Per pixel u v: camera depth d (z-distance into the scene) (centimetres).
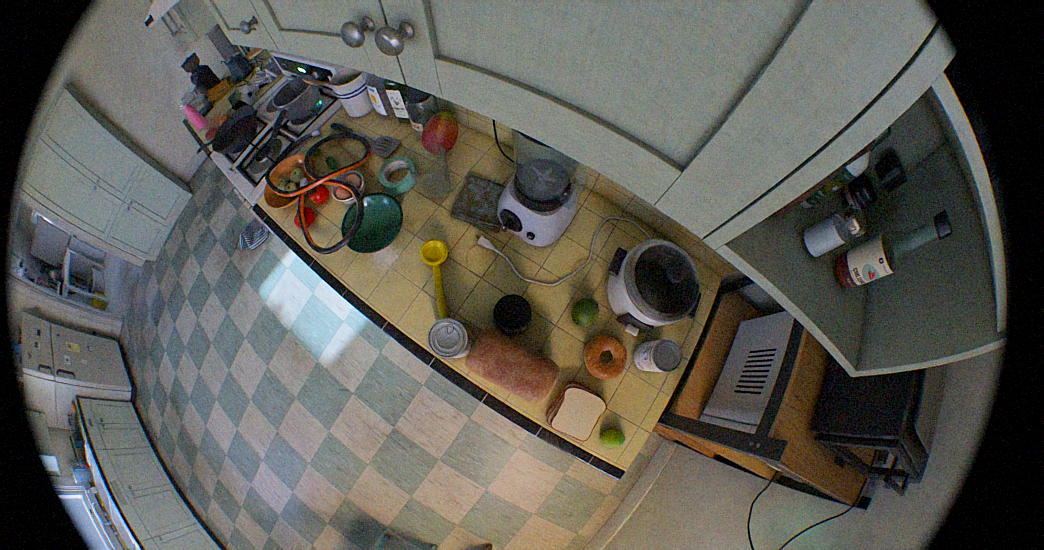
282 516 122.8
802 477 29.1
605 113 21.3
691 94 15.2
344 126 88.0
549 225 67.8
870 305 21.1
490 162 84.7
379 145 86.5
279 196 81.0
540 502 135.2
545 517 132.4
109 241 104.6
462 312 72.8
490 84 24.3
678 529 84.8
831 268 23.4
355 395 150.1
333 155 86.3
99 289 148.0
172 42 89.2
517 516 132.7
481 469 140.6
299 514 125.0
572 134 24.6
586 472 140.0
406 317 72.3
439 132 74.3
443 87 27.9
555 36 17.1
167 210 165.8
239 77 103.3
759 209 17.9
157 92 107.1
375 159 85.4
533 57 19.9
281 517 122.4
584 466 141.0
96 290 141.9
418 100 71.0
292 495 128.7
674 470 117.8
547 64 19.9
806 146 11.3
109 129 67.3
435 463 141.0
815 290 22.6
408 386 152.5
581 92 20.7
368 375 153.5
